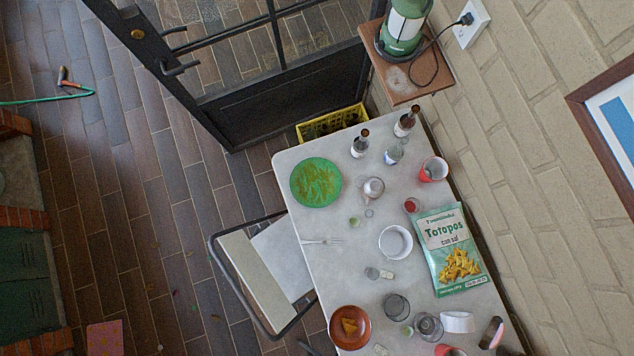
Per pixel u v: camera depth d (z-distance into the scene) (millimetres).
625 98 540
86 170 2044
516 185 914
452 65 1016
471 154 1083
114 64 2193
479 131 994
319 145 1293
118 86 2160
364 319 1137
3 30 2254
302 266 1475
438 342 1143
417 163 1275
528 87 749
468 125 1040
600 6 538
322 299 1175
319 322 1853
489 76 864
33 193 1955
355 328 1142
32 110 2129
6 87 2165
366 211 1232
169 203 1998
